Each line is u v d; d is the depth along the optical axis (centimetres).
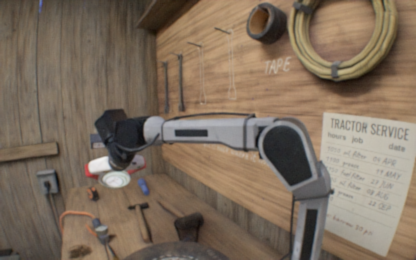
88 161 127.0
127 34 128.9
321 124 45.7
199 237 73.0
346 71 34.4
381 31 27.8
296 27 43.1
